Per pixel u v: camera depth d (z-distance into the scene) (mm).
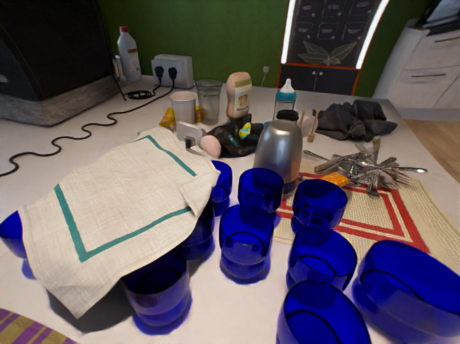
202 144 675
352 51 3229
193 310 361
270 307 364
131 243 334
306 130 793
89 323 348
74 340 335
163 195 414
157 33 4072
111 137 800
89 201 404
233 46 3813
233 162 683
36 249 330
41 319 358
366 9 2971
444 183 611
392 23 3125
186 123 751
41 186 593
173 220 368
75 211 383
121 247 328
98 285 303
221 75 4122
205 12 3672
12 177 623
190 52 4075
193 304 368
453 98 2884
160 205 394
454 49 2690
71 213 379
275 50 3659
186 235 340
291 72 3573
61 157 700
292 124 493
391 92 2980
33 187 590
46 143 766
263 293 382
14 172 640
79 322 350
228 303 369
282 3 3318
